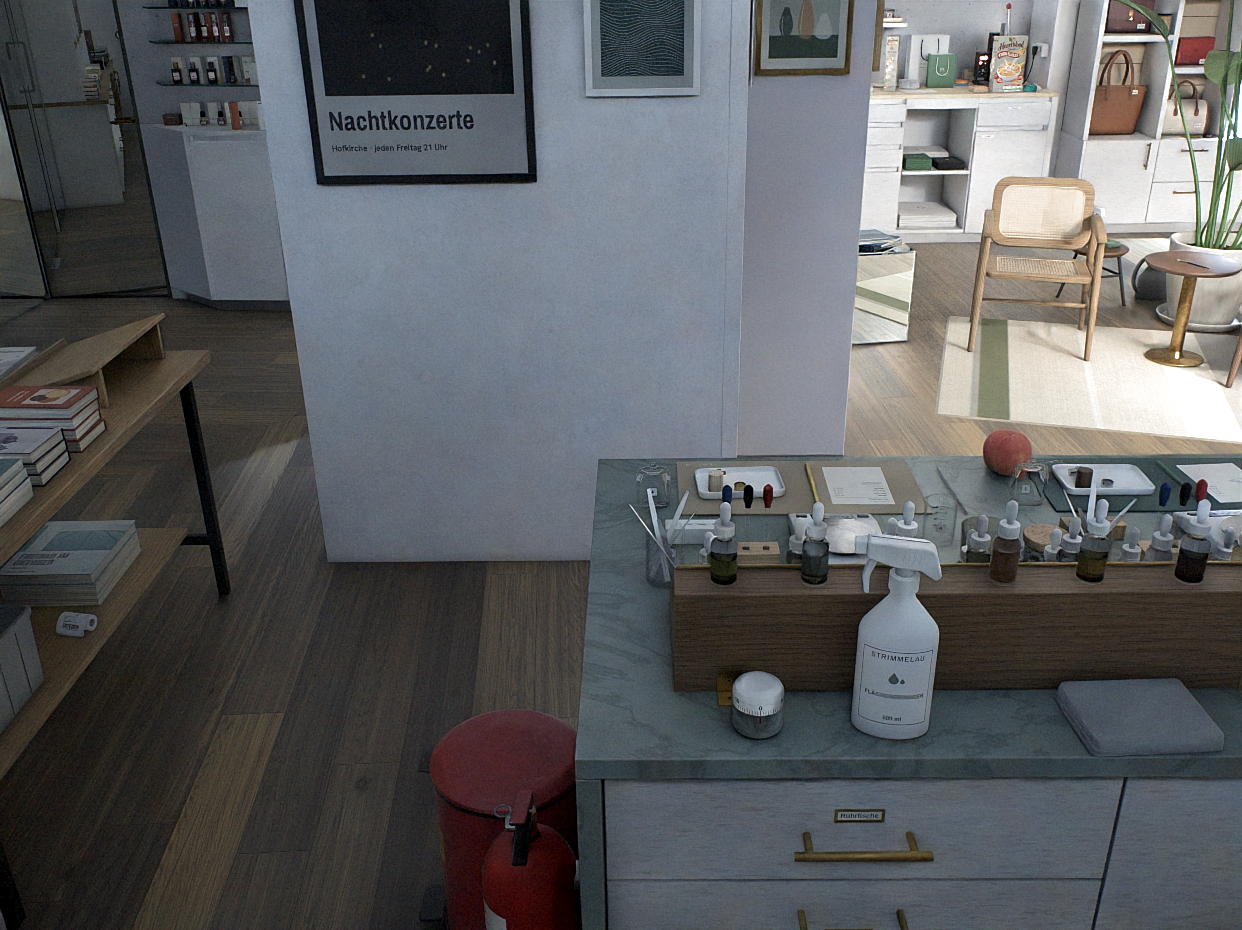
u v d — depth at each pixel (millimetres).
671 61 2940
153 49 5789
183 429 4626
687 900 1458
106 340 3008
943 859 1424
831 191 3742
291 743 2795
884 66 7391
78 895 2356
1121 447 4335
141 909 2319
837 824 1401
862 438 4447
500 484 3489
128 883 2384
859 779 1371
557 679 3022
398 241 3171
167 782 2671
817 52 3539
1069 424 4530
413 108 2997
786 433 4113
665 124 3029
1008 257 5520
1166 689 1396
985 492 1945
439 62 2947
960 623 1393
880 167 7075
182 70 5769
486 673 3052
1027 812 1390
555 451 3440
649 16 2895
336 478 3486
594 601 1642
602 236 3159
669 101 3004
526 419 3396
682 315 3253
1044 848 1414
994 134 6937
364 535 3570
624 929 1480
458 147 3038
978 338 5512
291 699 2958
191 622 3302
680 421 3393
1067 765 1321
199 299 6258
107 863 2437
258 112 5650
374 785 2651
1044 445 4362
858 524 1744
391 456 3452
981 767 1324
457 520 3544
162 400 2874
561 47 2949
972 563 1427
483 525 3550
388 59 2945
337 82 2971
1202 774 1325
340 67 2955
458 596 3413
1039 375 5038
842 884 1443
